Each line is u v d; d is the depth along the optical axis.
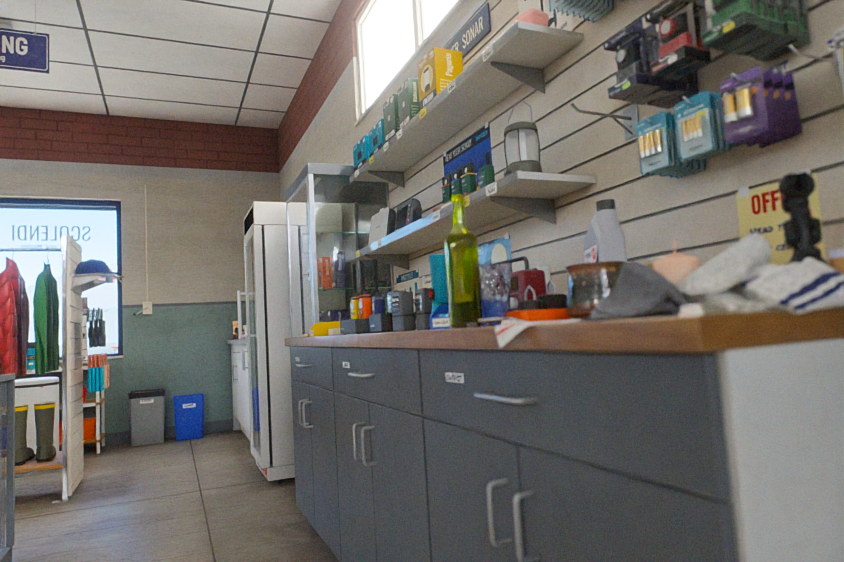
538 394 0.914
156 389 5.565
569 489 0.847
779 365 0.655
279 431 3.587
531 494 0.921
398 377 1.475
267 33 4.359
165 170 5.852
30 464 3.535
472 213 1.940
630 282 0.806
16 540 2.800
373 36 3.602
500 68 1.763
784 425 0.647
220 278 5.949
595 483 0.795
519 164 1.628
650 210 1.433
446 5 2.665
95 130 5.637
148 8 3.941
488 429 1.060
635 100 1.307
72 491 3.532
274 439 3.570
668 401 0.675
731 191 1.227
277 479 3.552
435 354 1.266
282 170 6.138
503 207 1.871
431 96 2.130
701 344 0.608
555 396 0.874
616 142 1.537
